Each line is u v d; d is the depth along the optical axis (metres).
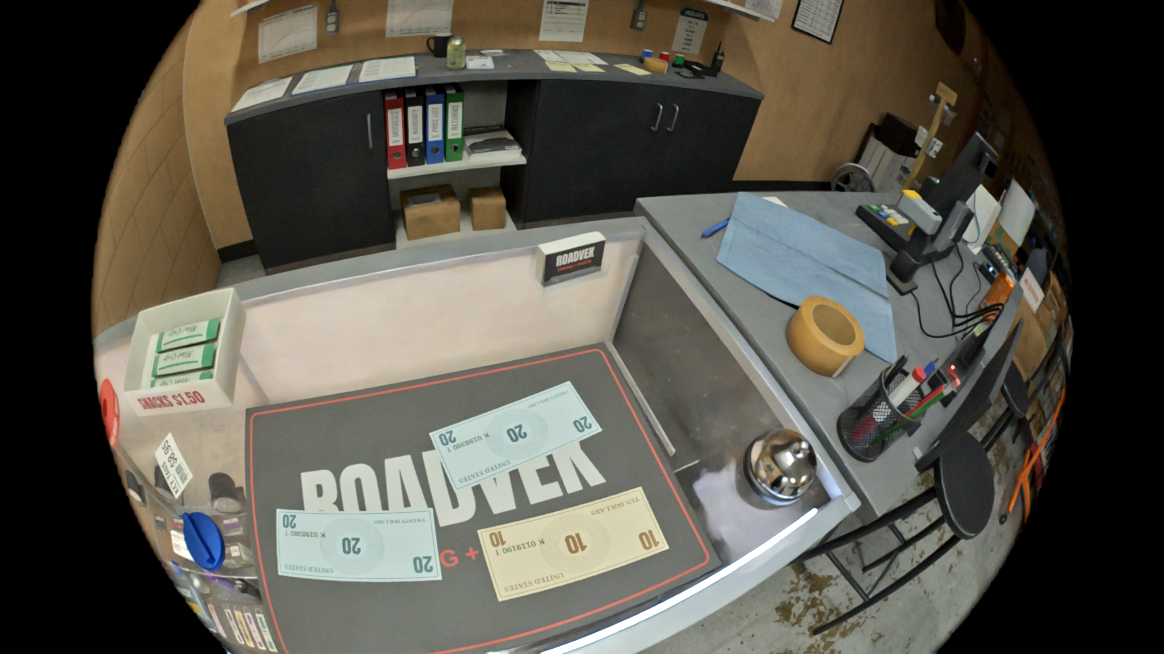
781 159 2.942
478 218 1.938
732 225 0.741
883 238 0.888
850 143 3.134
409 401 0.409
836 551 1.231
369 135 1.299
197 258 1.380
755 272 0.660
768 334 0.568
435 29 1.472
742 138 2.076
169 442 0.288
